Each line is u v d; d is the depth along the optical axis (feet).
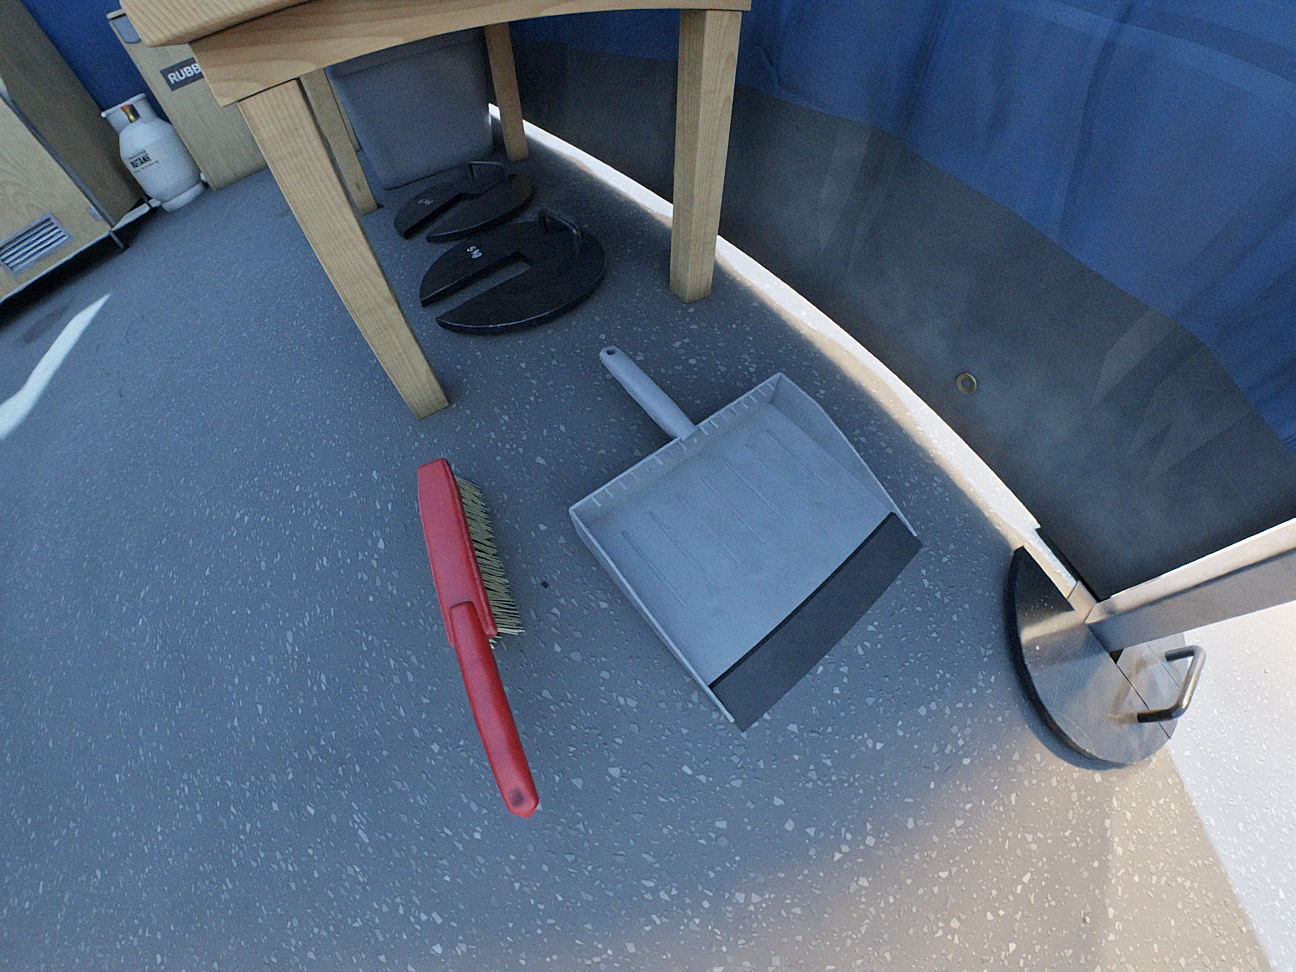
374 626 1.083
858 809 0.850
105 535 1.166
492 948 0.669
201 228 2.778
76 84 2.094
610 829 0.844
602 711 0.997
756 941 0.690
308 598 1.112
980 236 0.966
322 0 0.470
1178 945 0.504
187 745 0.827
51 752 0.715
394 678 1.012
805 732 0.962
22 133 1.582
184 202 3.324
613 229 2.133
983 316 1.067
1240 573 0.563
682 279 1.707
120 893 0.564
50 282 2.799
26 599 0.974
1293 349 0.432
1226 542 0.616
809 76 1.108
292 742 0.887
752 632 1.089
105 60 2.281
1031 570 1.092
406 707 0.975
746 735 0.964
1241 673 0.876
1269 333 0.474
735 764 0.927
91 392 1.645
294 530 1.228
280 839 0.743
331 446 1.407
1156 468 0.772
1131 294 0.691
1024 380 1.044
